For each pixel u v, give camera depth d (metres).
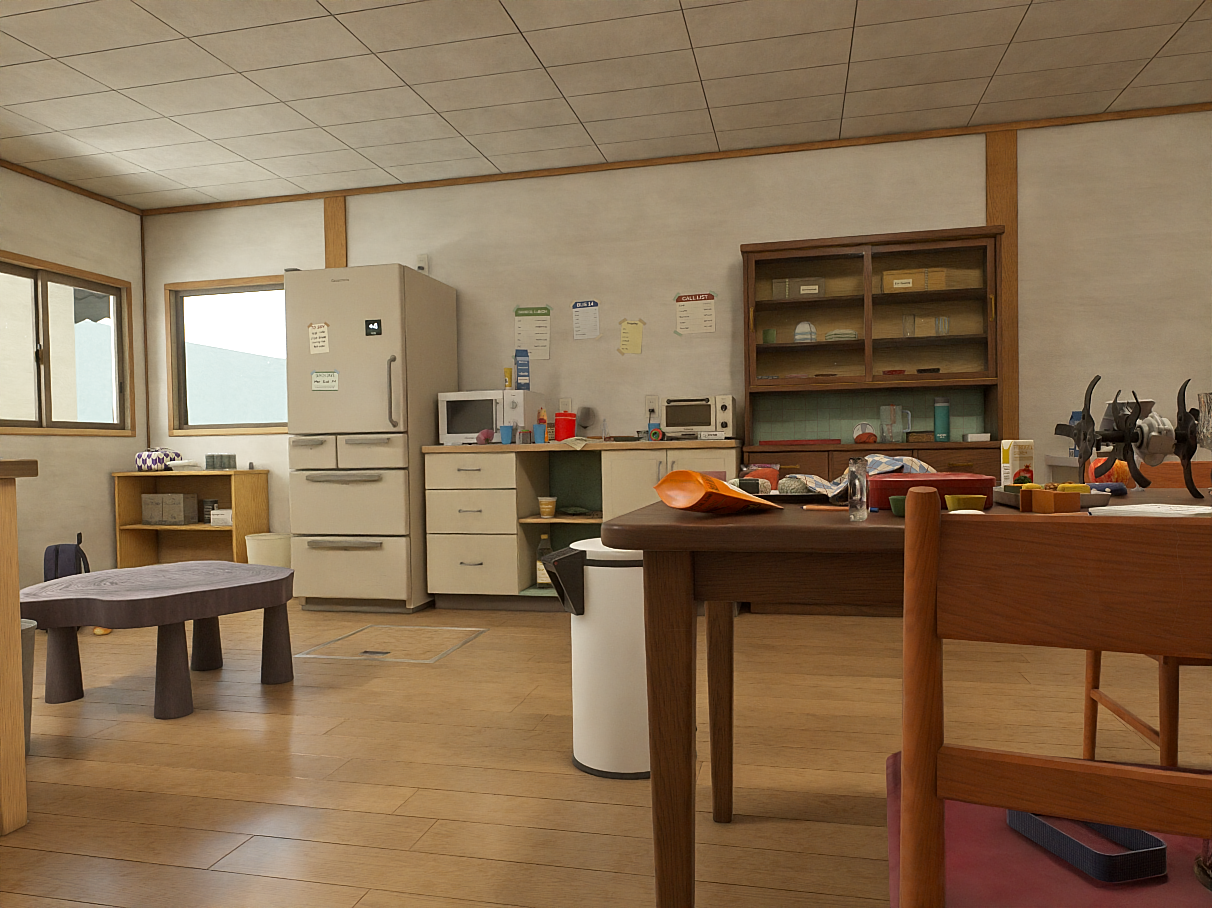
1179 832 0.569
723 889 1.579
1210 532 0.540
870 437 4.066
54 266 4.845
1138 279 4.156
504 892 1.583
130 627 2.527
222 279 5.369
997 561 0.594
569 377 4.854
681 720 1.136
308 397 4.403
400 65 3.517
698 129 4.277
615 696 2.117
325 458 4.389
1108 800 0.586
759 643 3.568
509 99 3.874
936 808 0.642
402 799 2.018
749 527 1.058
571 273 4.835
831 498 1.382
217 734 2.517
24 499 4.650
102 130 4.153
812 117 4.148
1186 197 4.097
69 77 3.573
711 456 4.070
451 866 1.686
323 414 4.385
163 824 1.903
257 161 4.626
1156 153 4.123
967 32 3.321
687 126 4.235
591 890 1.584
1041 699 2.718
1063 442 4.254
